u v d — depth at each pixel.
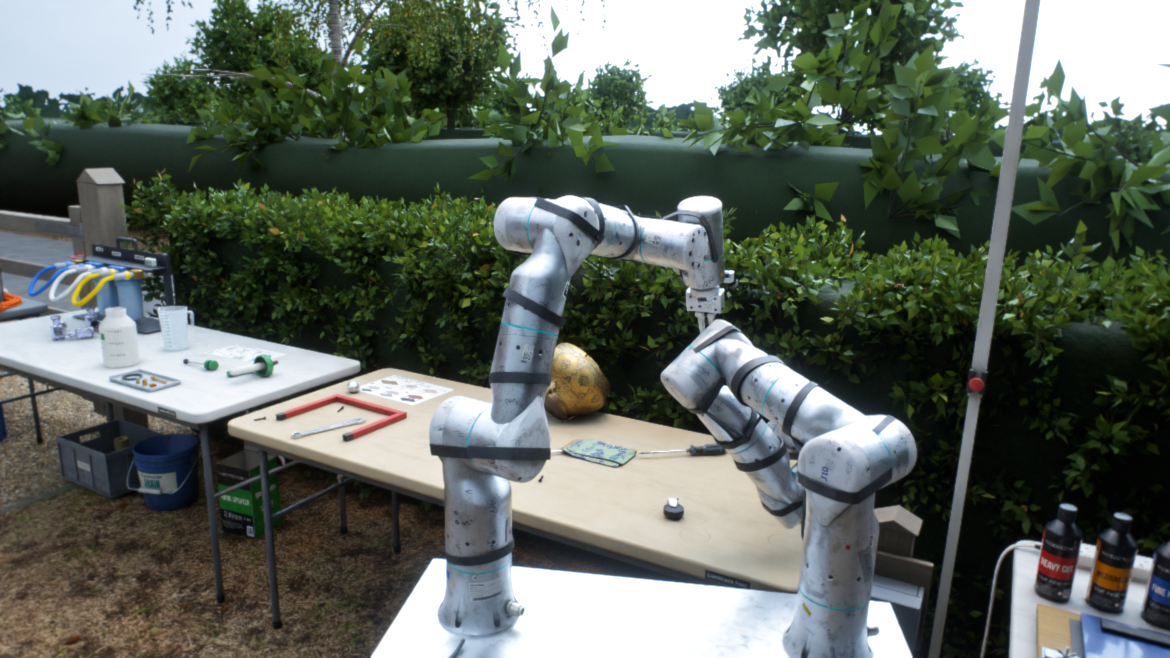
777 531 1.842
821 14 41.609
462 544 1.413
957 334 2.241
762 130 8.075
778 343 2.462
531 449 1.346
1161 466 2.082
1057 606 1.561
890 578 1.793
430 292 3.203
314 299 3.526
